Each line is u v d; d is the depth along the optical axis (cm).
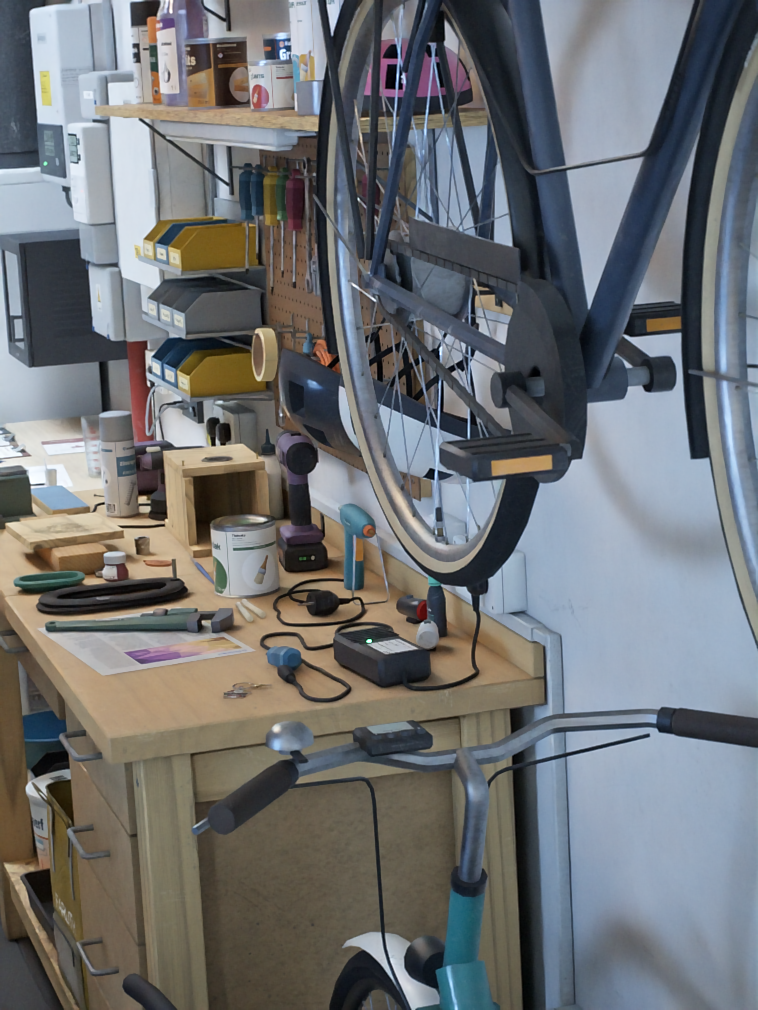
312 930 336.1
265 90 366.8
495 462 194.5
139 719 316.8
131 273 520.6
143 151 494.5
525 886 345.9
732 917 276.5
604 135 288.1
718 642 272.1
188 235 454.0
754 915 270.6
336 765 244.1
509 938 337.7
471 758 248.8
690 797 284.6
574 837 324.1
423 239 240.7
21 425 603.2
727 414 188.1
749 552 186.7
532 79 220.9
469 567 251.5
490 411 338.4
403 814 337.3
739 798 271.1
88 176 534.2
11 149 610.3
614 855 310.5
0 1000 455.0
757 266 252.3
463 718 330.0
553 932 336.4
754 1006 273.3
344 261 287.8
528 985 349.4
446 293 256.4
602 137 288.7
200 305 446.7
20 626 379.0
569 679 319.5
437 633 342.4
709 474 269.5
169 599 383.2
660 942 298.5
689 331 192.3
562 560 317.2
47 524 425.3
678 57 186.0
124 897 334.9
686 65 186.9
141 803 319.5
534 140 220.8
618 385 218.1
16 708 478.1
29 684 601.6
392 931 339.9
